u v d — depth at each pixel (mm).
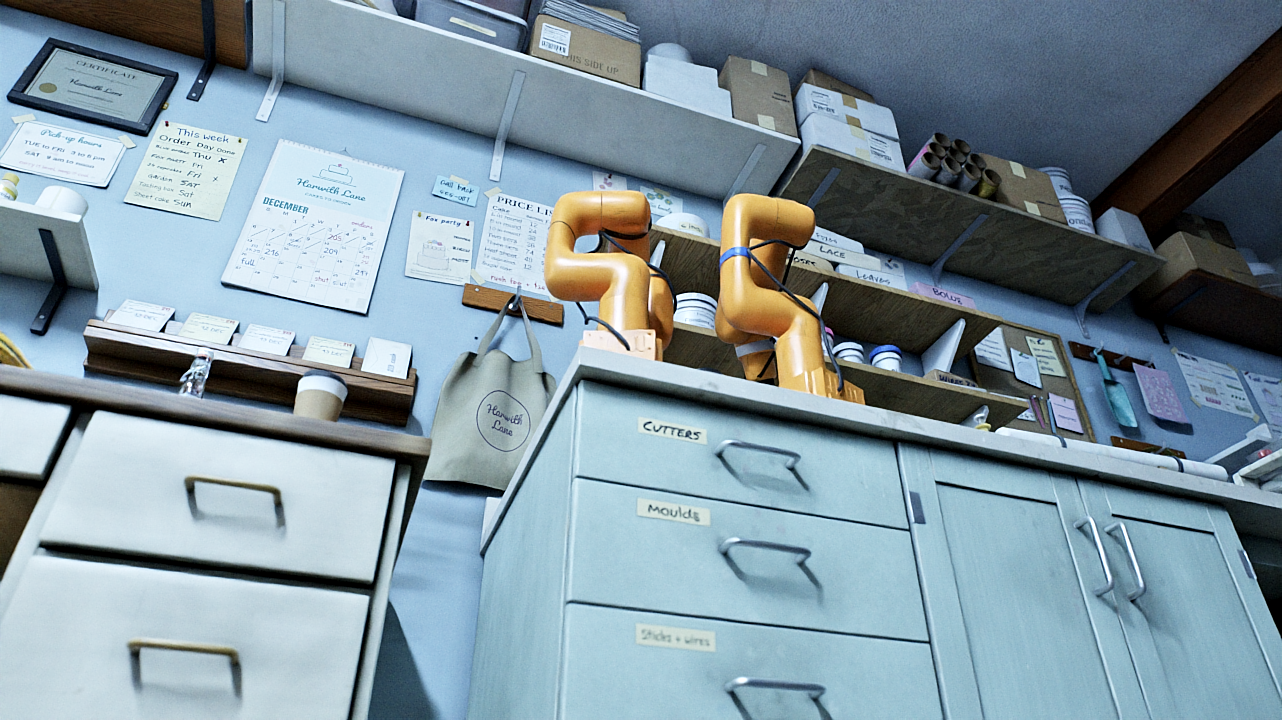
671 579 1025
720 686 972
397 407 1734
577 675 920
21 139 1783
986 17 2458
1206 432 2764
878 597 1119
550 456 1216
